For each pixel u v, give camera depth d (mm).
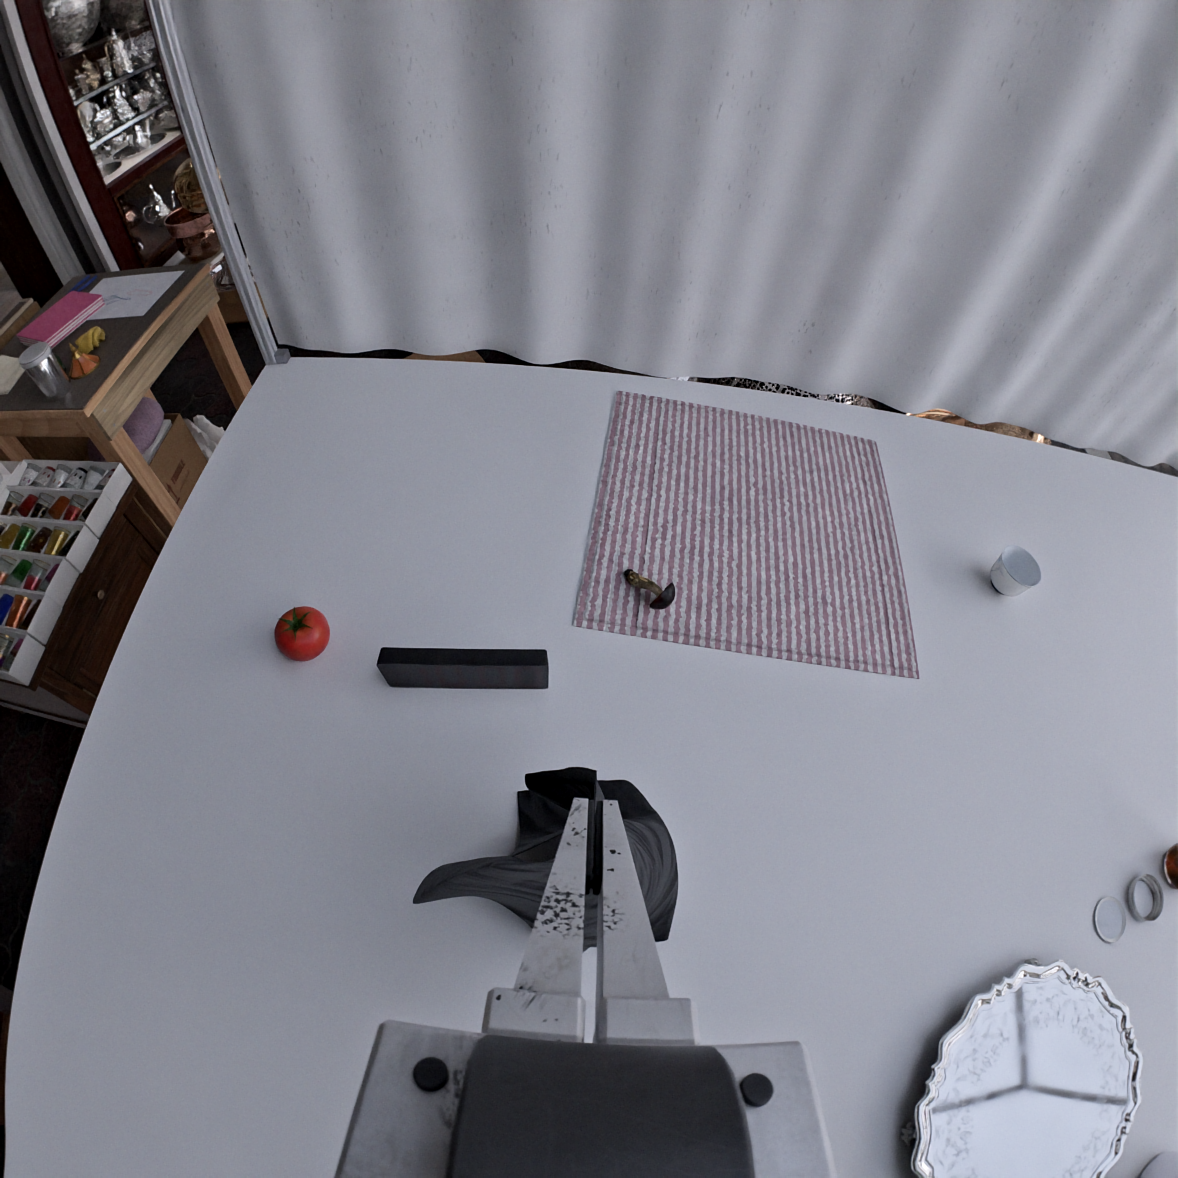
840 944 453
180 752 500
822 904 473
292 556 634
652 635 612
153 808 466
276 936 423
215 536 641
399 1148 65
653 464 747
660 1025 101
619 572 652
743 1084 78
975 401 845
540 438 761
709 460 759
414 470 716
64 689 928
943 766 551
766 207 631
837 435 812
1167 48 355
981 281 654
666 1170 53
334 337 817
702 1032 410
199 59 468
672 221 646
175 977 388
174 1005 374
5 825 1043
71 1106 297
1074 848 500
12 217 1665
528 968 117
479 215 672
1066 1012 391
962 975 434
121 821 454
